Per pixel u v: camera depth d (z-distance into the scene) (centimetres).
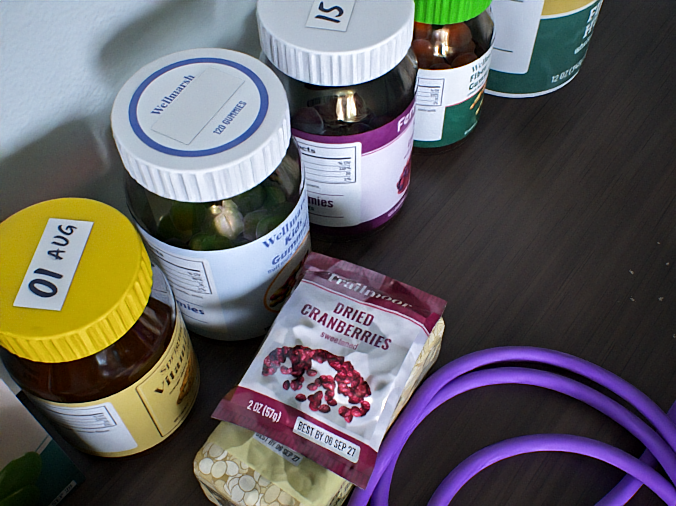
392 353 29.3
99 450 31.8
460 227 40.1
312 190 36.0
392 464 32.4
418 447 33.4
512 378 34.5
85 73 32.3
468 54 40.4
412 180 41.9
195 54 29.7
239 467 29.0
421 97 38.9
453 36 40.1
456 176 42.0
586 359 35.7
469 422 34.0
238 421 28.4
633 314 37.0
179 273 31.3
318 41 30.1
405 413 32.8
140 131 27.5
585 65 46.8
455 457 33.1
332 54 29.7
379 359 29.1
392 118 39.4
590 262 38.7
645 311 37.1
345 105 38.4
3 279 26.0
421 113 39.9
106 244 26.8
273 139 27.4
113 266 26.3
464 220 40.3
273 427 28.3
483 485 32.4
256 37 40.9
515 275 38.3
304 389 28.5
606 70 46.5
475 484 32.5
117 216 27.5
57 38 30.2
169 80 28.9
